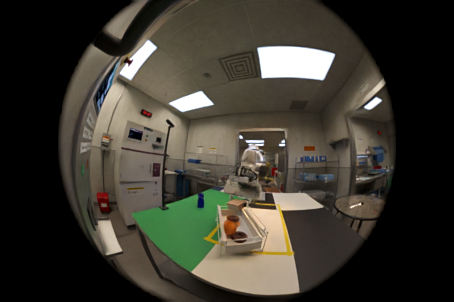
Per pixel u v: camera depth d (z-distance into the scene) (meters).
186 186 2.648
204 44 0.824
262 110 2.448
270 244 0.293
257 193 0.385
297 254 0.171
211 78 1.489
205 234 0.384
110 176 0.955
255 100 2.052
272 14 0.335
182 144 3.121
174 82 1.524
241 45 0.831
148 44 0.598
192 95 1.991
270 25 0.478
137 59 0.758
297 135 2.062
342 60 0.388
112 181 0.976
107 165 0.927
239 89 1.749
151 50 0.714
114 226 0.444
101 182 0.725
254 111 2.560
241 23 0.525
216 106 2.469
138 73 1.054
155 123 2.123
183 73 1.325
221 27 0.590
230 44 0.829
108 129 0.950
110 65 0.071
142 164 1.081
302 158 1.538
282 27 0.454
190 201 0.801
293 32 0.461
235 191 0.442
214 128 2.981
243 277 0.121
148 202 1.090
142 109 1.680
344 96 0.815
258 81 1.461
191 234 0.361
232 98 2.077
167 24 0.425
